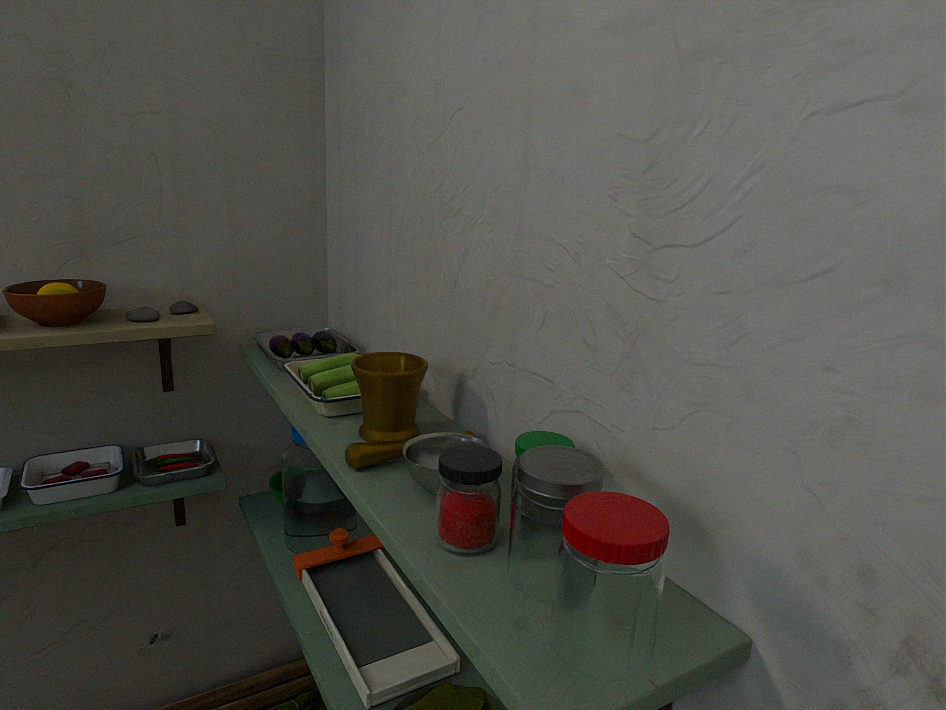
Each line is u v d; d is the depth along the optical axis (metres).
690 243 0.563
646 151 0.597
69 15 1.113
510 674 0.493
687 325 0.575
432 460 0.815
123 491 1.219
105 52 1.154
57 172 1.165
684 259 0.571
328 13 1.303
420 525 0.695
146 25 1.175
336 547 1.174
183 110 1.243
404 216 1.079
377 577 1.149
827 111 0.447
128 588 1.433
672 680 0.496
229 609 1.575
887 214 0.419
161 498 1.231
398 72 1.044
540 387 0.784
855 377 0.449
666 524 0.482
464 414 0.963
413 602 1.071
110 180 1.211
